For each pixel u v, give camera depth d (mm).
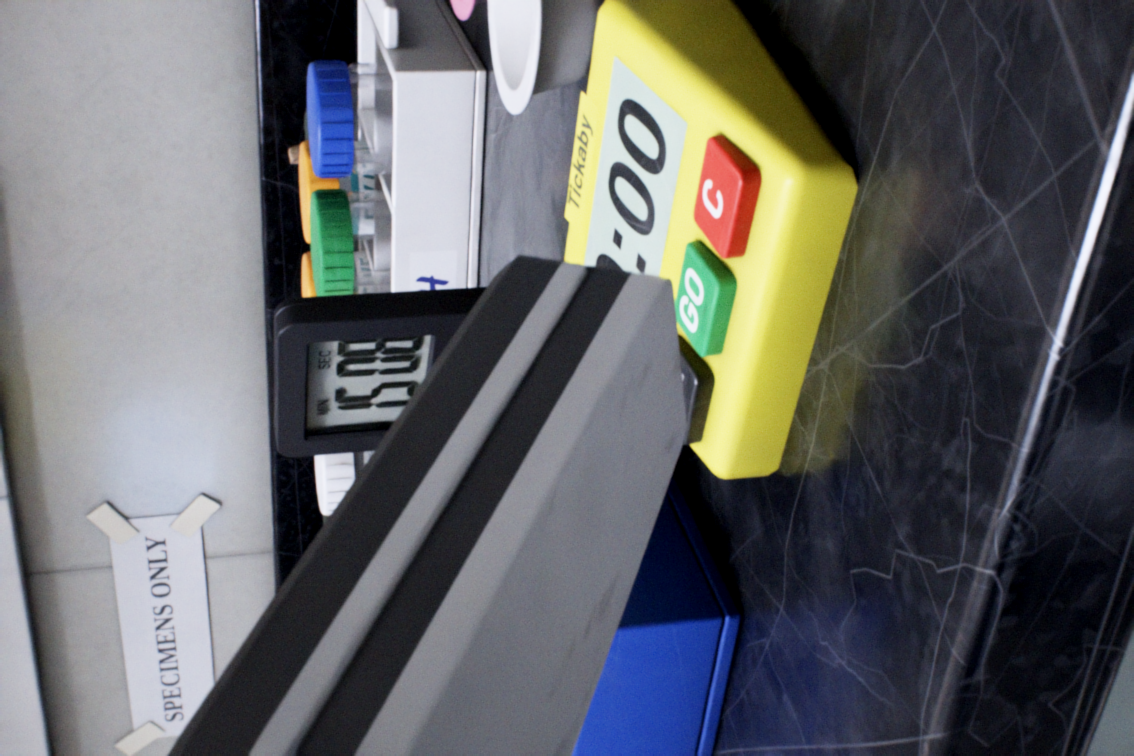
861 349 238
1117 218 175
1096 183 174
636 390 113
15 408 830
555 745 109
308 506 893
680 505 328
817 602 262
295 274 806
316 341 397
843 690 254
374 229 597
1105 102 171
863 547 242
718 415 269
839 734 256
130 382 839
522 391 106
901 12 218
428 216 542
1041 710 222
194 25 738
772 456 274
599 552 111
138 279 805
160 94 753
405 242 545
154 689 964
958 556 211
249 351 847
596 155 287
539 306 114
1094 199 175
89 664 942
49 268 789
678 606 300
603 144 282
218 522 906
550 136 434
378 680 87
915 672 227
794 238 240
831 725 260
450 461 101
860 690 247
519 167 478
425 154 529
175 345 833
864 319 237
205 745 84
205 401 857
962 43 201
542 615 101
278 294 810
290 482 880
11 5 711
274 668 88
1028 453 194
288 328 390
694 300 260
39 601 906
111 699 962
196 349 837
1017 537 200
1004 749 225
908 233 220
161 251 800
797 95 251
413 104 518
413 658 88
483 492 98
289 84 747
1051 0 180
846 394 245
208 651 958
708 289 254
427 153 529
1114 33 168
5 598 875
